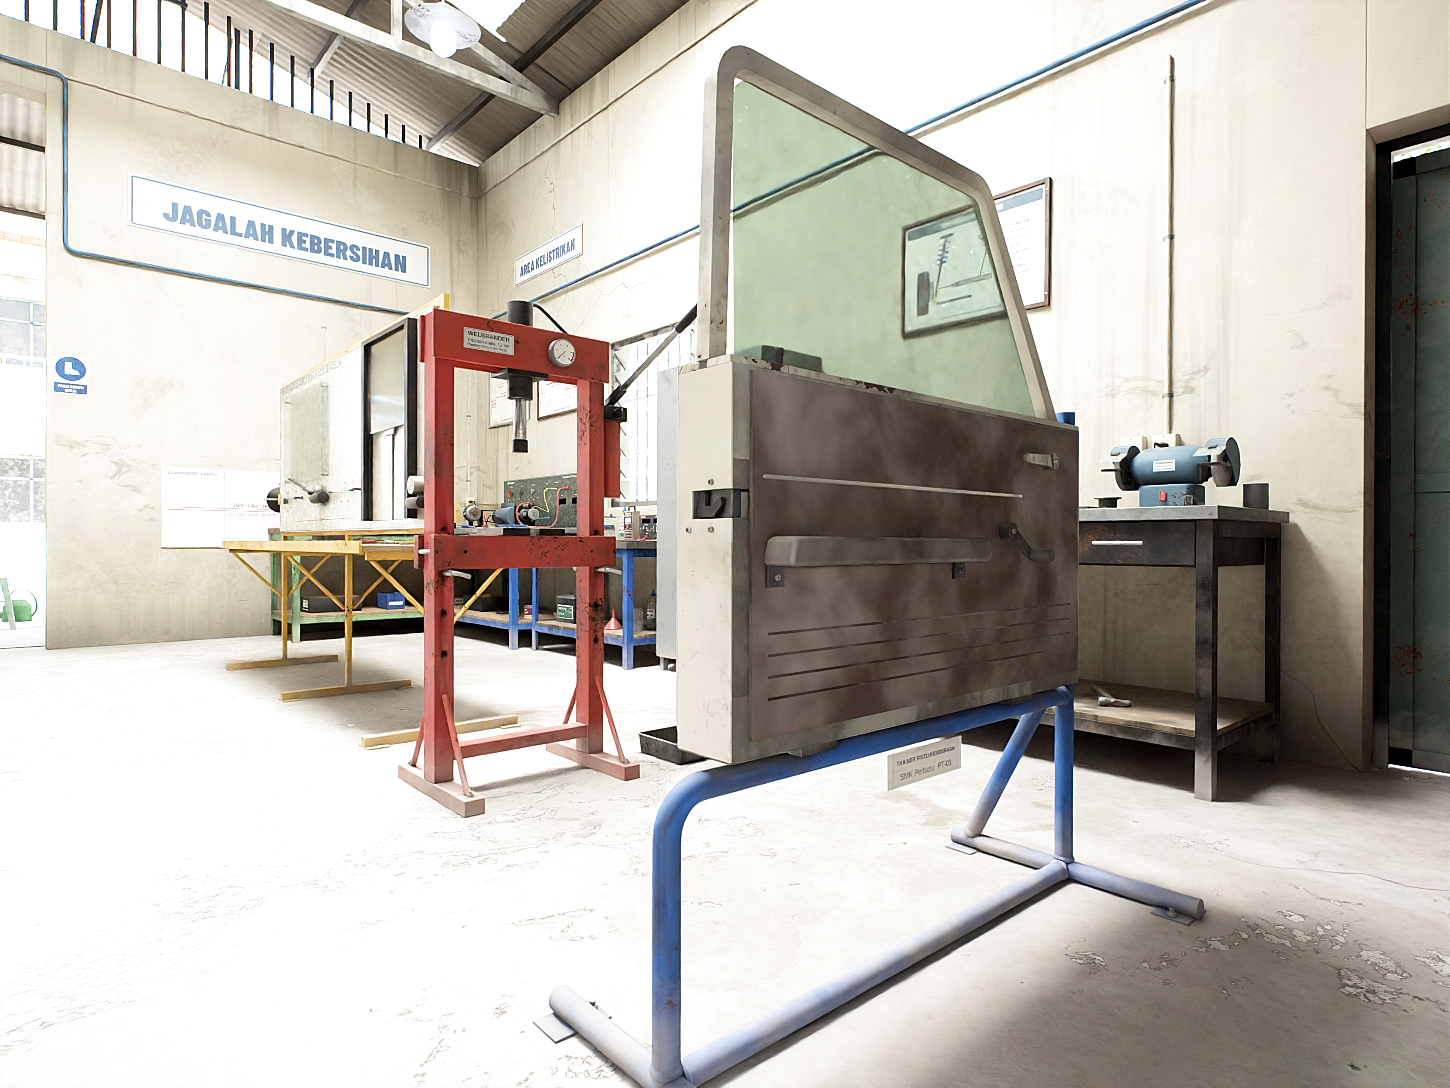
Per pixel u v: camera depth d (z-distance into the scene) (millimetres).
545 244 6670
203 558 6206
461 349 2402
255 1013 1295
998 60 3647
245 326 6384
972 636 1461
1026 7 3547
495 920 1615
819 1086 1125
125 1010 1302
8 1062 1171
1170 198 3100
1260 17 2888
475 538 2413
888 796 2415
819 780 2575
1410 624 2700
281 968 1431
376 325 7039
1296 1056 1194
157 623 6017
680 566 1170
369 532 3760
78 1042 1218
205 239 6198
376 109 7299
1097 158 3317
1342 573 2711
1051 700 1758
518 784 2523
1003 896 1648
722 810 2284
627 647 4784
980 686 1479
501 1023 1270
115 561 5850
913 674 1343
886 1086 1125
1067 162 3411
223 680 4390
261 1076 1142
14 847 1992
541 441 6736
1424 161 2674
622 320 5857
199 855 1945
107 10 5882
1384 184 2747
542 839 2057
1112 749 2975
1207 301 3014
